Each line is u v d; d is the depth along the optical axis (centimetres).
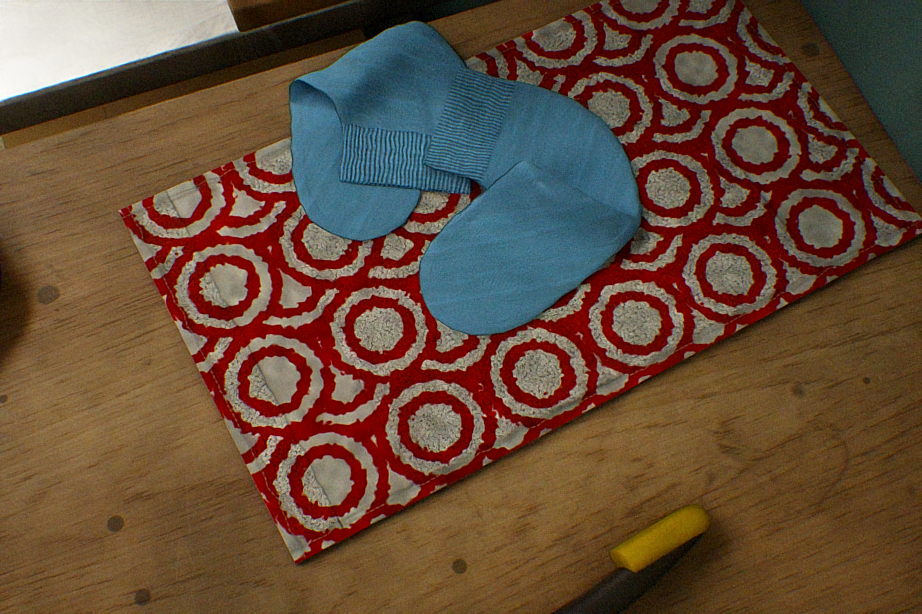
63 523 40.3
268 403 42.0
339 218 45.2
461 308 43.5
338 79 46.5
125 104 122.0
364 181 45.7
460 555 40.0
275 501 40.4
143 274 44.7
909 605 39.5
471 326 43.2
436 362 42.8
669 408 42.5
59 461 41.3
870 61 47.5
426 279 44.1
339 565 39.8
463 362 42.8
